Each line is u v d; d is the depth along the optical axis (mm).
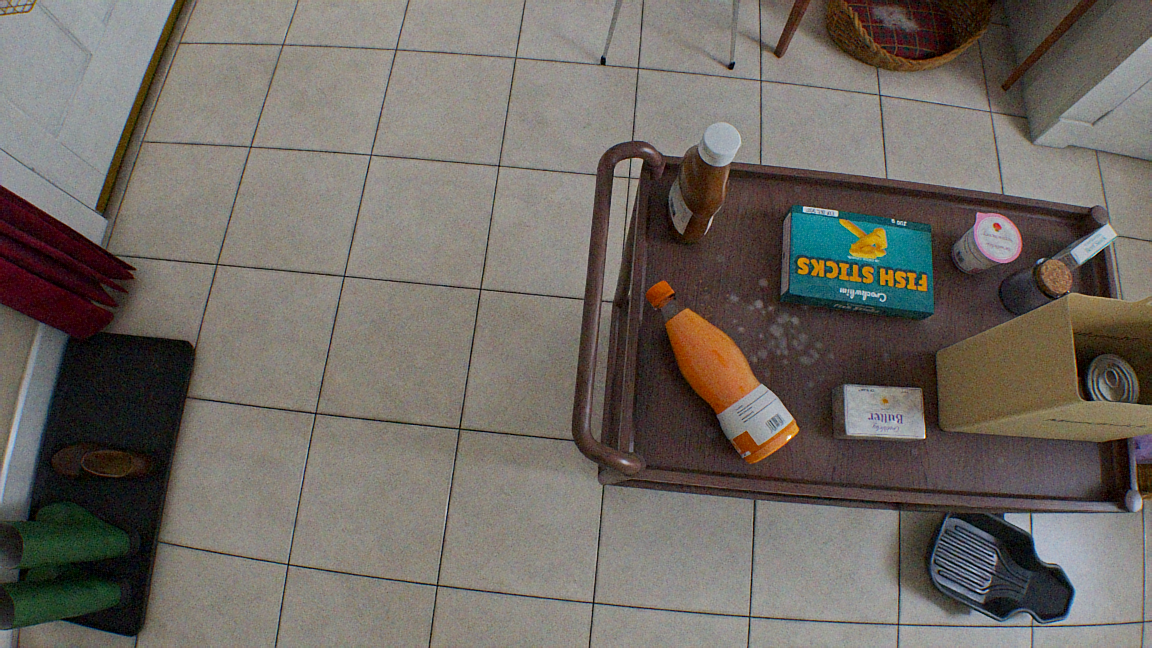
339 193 1639
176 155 1673
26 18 1261
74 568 1322
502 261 1587
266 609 1351
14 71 1259
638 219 801
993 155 1687
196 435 1459
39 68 1334
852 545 1398
